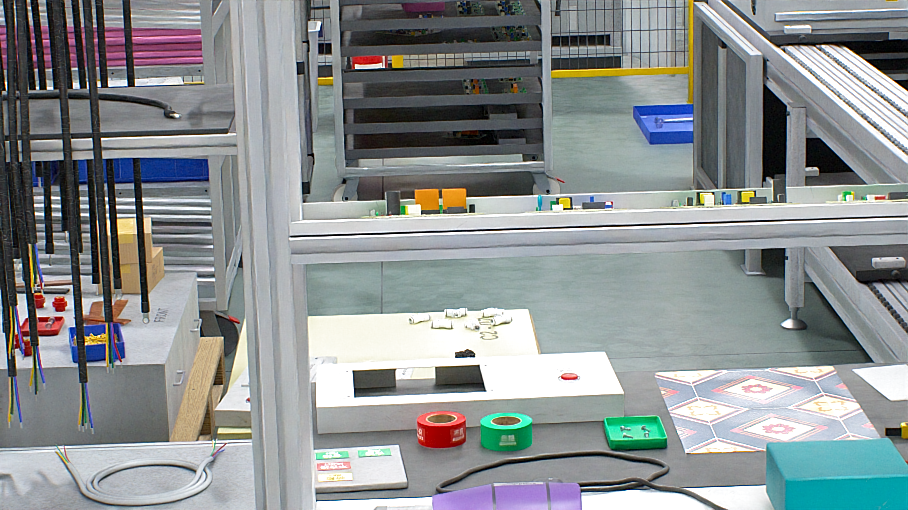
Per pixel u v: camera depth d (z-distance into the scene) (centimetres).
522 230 239.4
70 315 536.2
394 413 308.0
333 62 769.5
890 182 503.0
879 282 555.3
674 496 279.7
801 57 648.5
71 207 413.7
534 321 636.7
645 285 673.2
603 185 816.9
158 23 585.9
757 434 302.3
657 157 865.4
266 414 243.0
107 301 417.9
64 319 532.7
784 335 615.6
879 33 670.6
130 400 495.7
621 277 683.5
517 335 569.9
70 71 472.0
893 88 596.3
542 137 808.7
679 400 318.2
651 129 919.3
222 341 579.0
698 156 795.0
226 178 628.3
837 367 332.3
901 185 273.9
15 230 481.0
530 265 701.4
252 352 425.2
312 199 806.6
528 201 272.9
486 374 320.1
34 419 496.1
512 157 873.1
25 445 497.5
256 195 237.0
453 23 770.5
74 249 415.7
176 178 755.8
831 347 602.8
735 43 694.4
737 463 291.3
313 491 277.2
